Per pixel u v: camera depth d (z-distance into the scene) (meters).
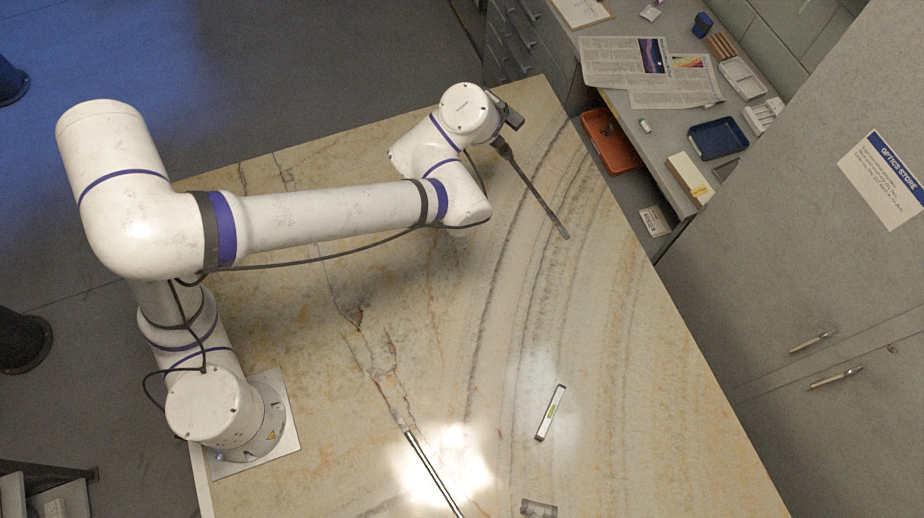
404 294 1.563
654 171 1.553
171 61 2.864
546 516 1.303
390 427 1.413
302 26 2.971
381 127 1.801
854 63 0.900
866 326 1.058
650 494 1.352
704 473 1.373
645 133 1.596
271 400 1.370
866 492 1.200
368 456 1.384
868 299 1.033
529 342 1.510
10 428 2.093
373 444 1.396
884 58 0.849
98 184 0.704
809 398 1.282
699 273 1.546
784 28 1.570
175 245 0.713
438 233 1.644
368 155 1.755
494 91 1.867
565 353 1.498
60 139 0.753
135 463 2.050
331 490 1.350
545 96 1.861
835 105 0.962
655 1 1.800
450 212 1.063
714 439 1.407
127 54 2.883
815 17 1.464
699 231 1.479
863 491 1.208
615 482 1.364
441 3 3.051
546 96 1.861
